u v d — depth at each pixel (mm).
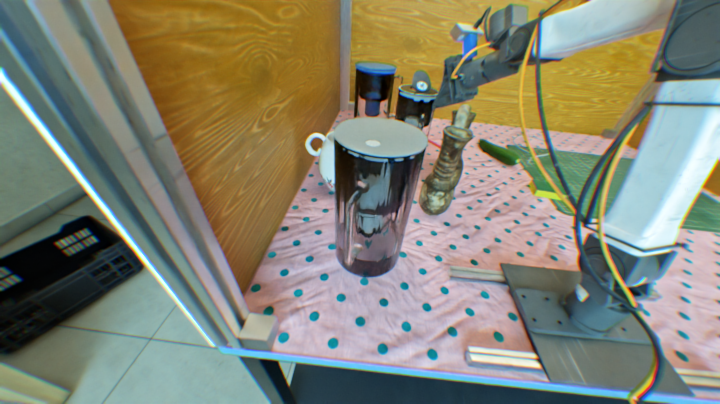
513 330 396
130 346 984
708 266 545
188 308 275
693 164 252
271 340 339
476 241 550
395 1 935
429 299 428
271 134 450
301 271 452
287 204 578
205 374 932
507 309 424
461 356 359
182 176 200
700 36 224
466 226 587
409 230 560
